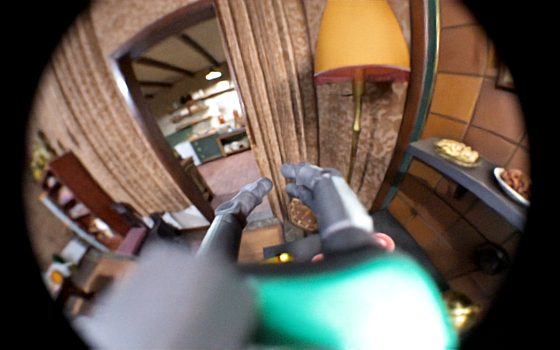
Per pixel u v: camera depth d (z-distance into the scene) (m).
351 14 0.130
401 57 0.141
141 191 1.004
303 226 0.811
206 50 1.725
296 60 0.670
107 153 0.715
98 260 1.087
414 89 0.208
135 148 0.758
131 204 1.110
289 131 0.885
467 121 0.107
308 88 0.789
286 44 0.546
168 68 1.616
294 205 0.982
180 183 1.085
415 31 0.125
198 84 2.810
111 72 0.421
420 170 0.253
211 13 0.457
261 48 0.547
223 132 3.287
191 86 2.795
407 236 0.307
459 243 0.136
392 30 0.117
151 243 0.968
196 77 2.688
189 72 2.385
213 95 3.073
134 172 0.877
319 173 0.076
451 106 0.131
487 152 0.079
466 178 0.085
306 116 0.911
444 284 0.145
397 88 0.263
